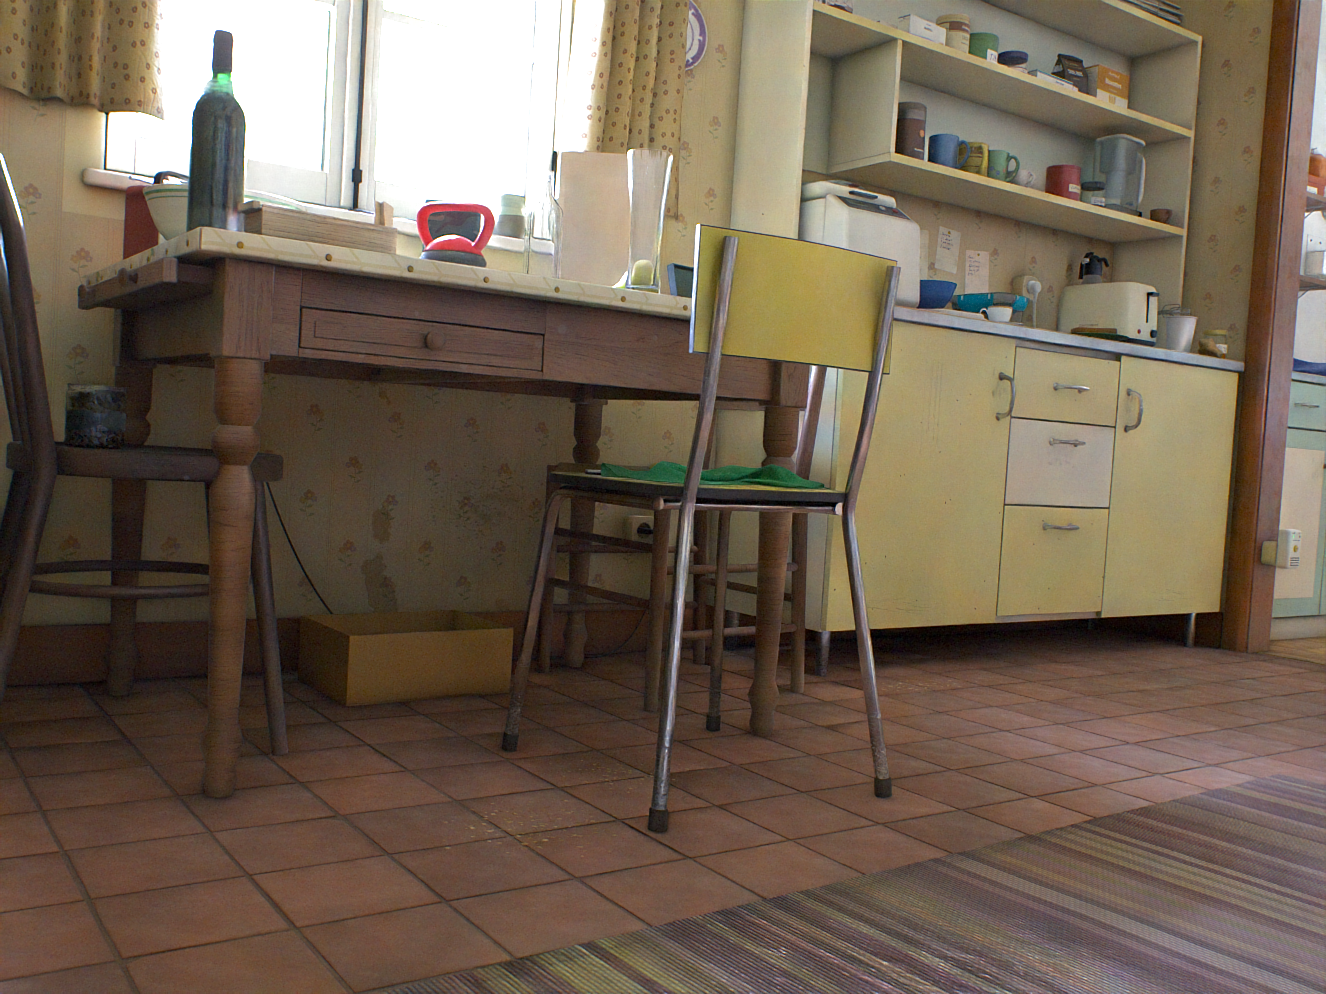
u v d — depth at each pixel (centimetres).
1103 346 322.1
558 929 127.4
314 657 234.7
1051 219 363.5
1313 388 389.7
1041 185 371.8
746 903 137.9
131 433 216.1
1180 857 162.1
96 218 224.4
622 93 277.3
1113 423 328.8
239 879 135.7
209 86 169.3
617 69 278.1
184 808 159.0
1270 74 358.7
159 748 186.6
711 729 219.9
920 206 344.8
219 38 169.4
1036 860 157.1
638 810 170.2
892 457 282.2
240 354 160.4
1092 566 327.8
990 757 213.4
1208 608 361.0
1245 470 361.7
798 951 123.9
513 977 114.0
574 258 228.6
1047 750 221.4
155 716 206.1
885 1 330.3
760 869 149.4
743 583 298.5
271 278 162.0
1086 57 379.8
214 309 162.6
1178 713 263.3
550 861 148.3
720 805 175.8
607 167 229.2
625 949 121.6
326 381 251.0
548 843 154.1
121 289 180.2
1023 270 371.8
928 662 309.5
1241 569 361.8
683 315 196.3
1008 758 213.5
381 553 260.4
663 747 162.2
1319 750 235.8
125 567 206.0
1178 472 347.5
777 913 133.8
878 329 178.7
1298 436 386.5
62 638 225.2
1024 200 339.7
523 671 196.3
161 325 197.0
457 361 180.4
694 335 162.5
